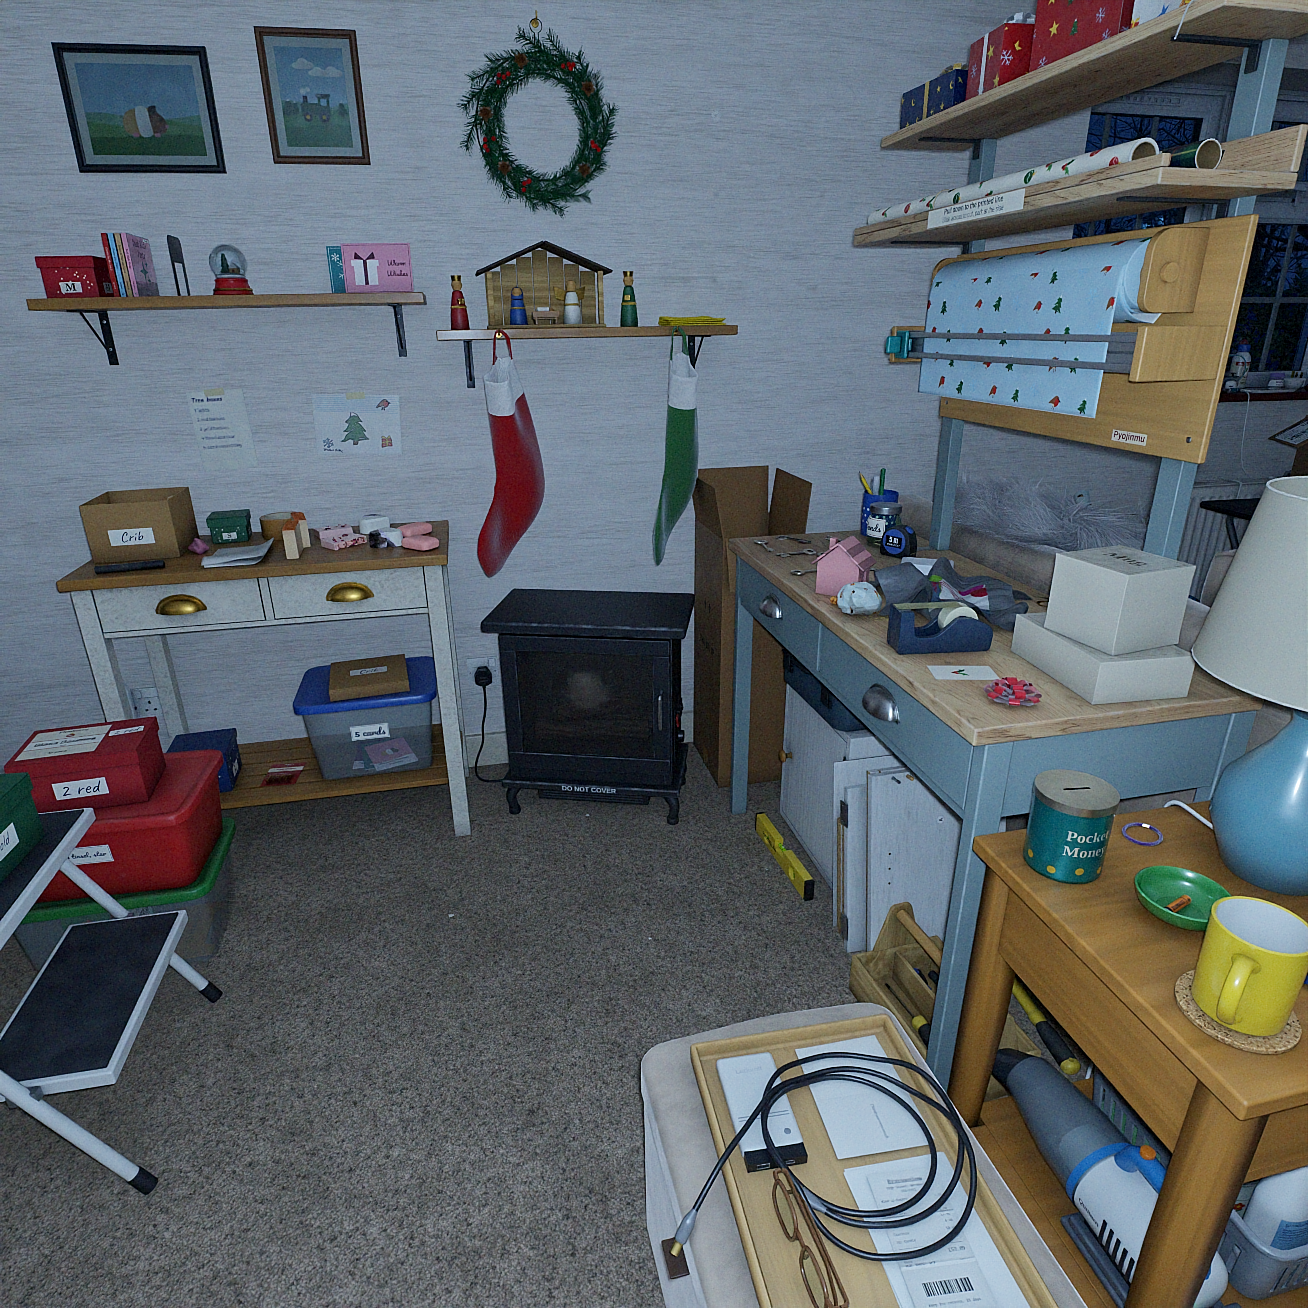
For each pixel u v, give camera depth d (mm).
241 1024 1555
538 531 2270
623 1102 1389
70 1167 1285
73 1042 1225
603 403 2183
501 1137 1331
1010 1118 1170
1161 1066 783
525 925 1807
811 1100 953
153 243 1848
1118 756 1091
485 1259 1153
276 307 1931
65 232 1806
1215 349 1066
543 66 1858
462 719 2342
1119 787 1112
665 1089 984
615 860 2023
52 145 1746
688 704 2563
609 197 2009
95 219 1809
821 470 2378
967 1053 1117
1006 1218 802
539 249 2019
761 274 2149
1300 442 2159
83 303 1695
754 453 2318
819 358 2260
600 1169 1277
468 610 2309
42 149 1744
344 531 2029
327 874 1986
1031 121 1395
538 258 1997
